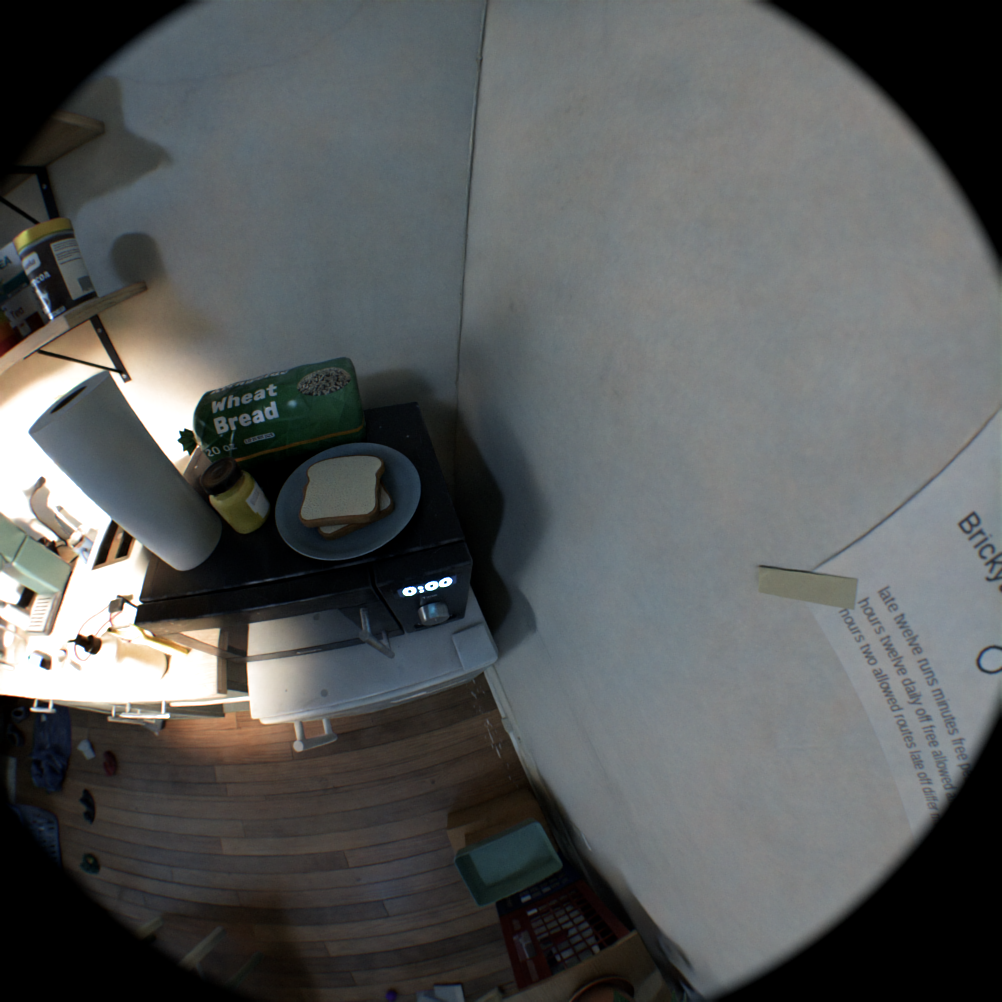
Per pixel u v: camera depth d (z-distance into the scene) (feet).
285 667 1.290
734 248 0.317
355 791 2.332
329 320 1.464
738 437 0.445
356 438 1.303
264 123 0.523
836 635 0.260
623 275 0.585
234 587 0.810
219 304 1.086
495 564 2.299
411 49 0.442
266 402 0.997
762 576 0.420
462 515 3.081
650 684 0.783
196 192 0.611
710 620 0.559
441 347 1.896
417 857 1.822
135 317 0.841
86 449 0.365
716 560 0.538
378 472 1.105
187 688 0.927
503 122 0.680
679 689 0.656
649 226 0.455
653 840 0.683
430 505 1.146
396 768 2.634
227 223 0.810
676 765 0.636
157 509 0.618
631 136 0.352
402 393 2.064
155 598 0.691
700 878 0.371
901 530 0.167
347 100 0.585
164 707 0.986
